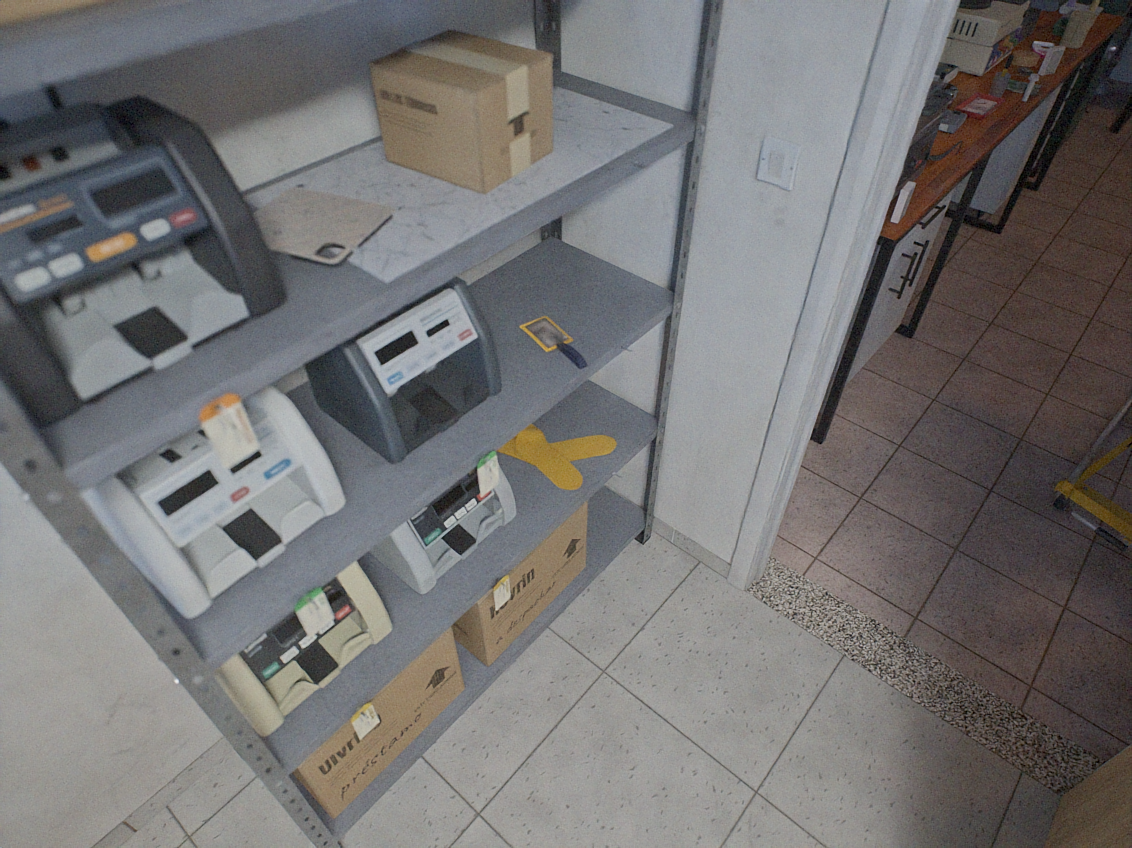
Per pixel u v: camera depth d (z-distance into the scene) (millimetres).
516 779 1692
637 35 1329
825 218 1281
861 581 2073
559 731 1770
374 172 1129
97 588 1242
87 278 781
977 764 1718
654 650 1921
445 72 1020
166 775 1603
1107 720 1793
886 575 2088
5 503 1055
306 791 1568
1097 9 3162
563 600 1901
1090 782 1547
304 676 1316
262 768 1181
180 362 811
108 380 748
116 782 1495
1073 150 4054
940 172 2120
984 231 3436
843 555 2136
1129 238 3395
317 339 856
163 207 739
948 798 1665
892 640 1944
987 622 1982
